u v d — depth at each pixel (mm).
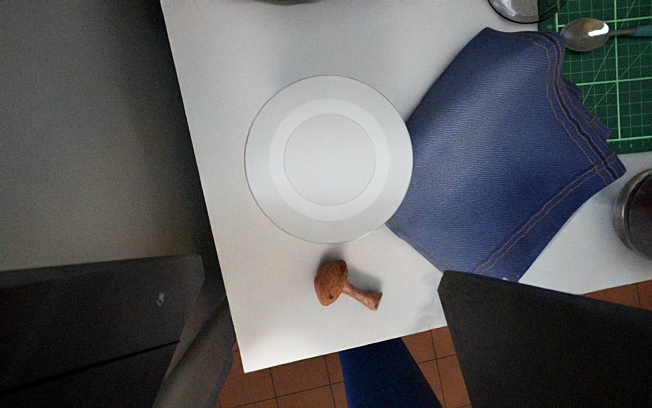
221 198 277
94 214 193
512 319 71
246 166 186
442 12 281
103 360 61
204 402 284
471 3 283
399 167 191
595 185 286
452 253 283
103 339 61
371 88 188
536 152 280
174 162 329
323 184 189
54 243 160
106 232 200
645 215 265
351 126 188
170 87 361
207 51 272
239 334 282
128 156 244
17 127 154
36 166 160
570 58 287
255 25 273
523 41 239
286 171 187
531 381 64
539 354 62
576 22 279
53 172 169
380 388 444
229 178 277
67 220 171
